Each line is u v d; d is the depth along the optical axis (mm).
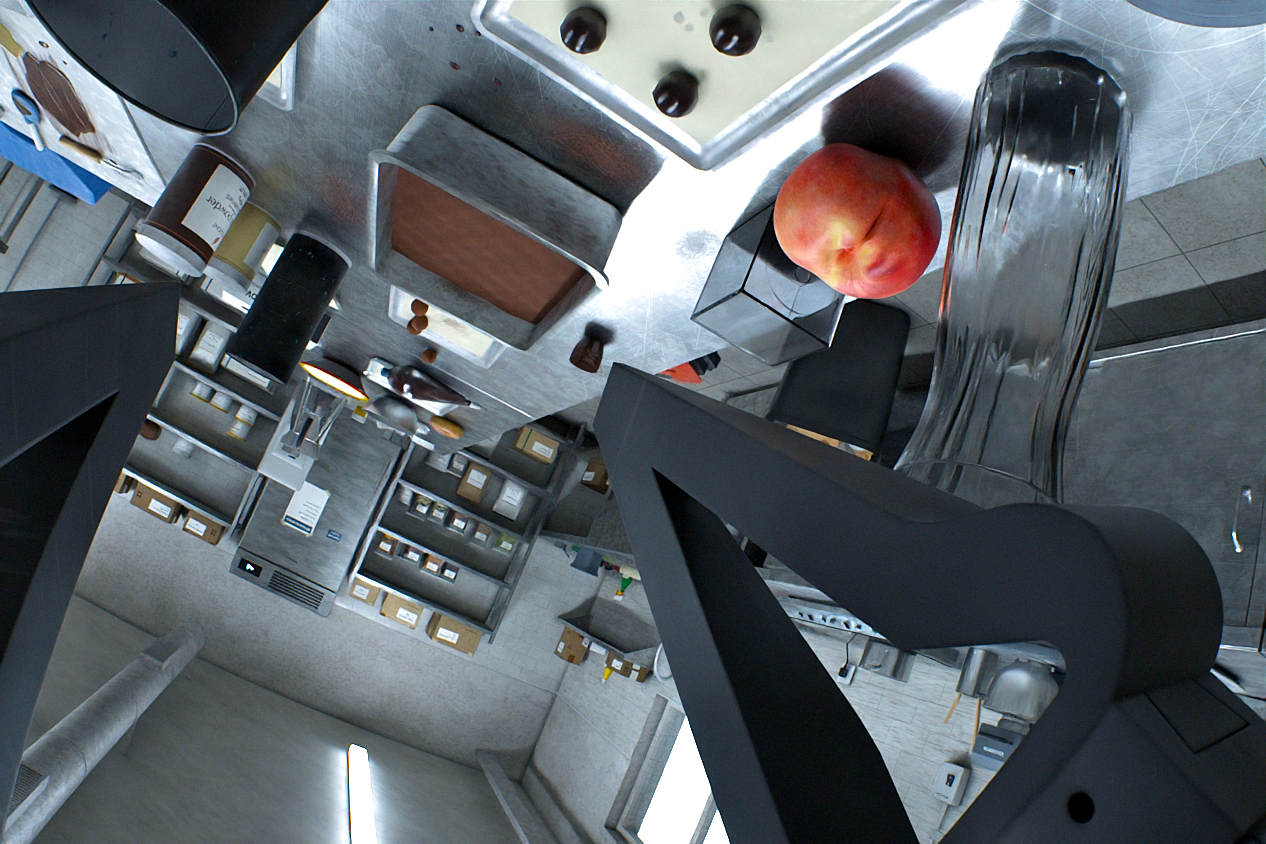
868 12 301
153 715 3095
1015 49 287
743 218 517
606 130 477
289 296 896
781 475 69
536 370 1121
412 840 3341
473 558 5327
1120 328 1811
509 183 528
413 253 753
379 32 451
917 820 2205
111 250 4305
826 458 73
